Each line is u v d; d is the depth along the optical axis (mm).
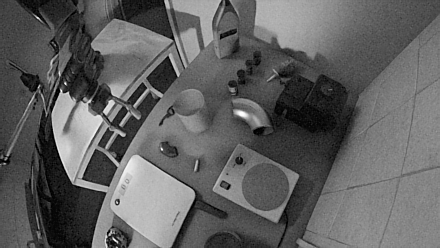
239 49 557
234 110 457
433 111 215
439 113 202
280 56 589
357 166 379
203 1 478
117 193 366
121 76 412
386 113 358
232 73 533
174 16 585
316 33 494
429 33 294
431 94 232
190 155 457
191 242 414
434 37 270
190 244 412
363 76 572
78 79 131
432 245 137
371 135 382
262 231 465
